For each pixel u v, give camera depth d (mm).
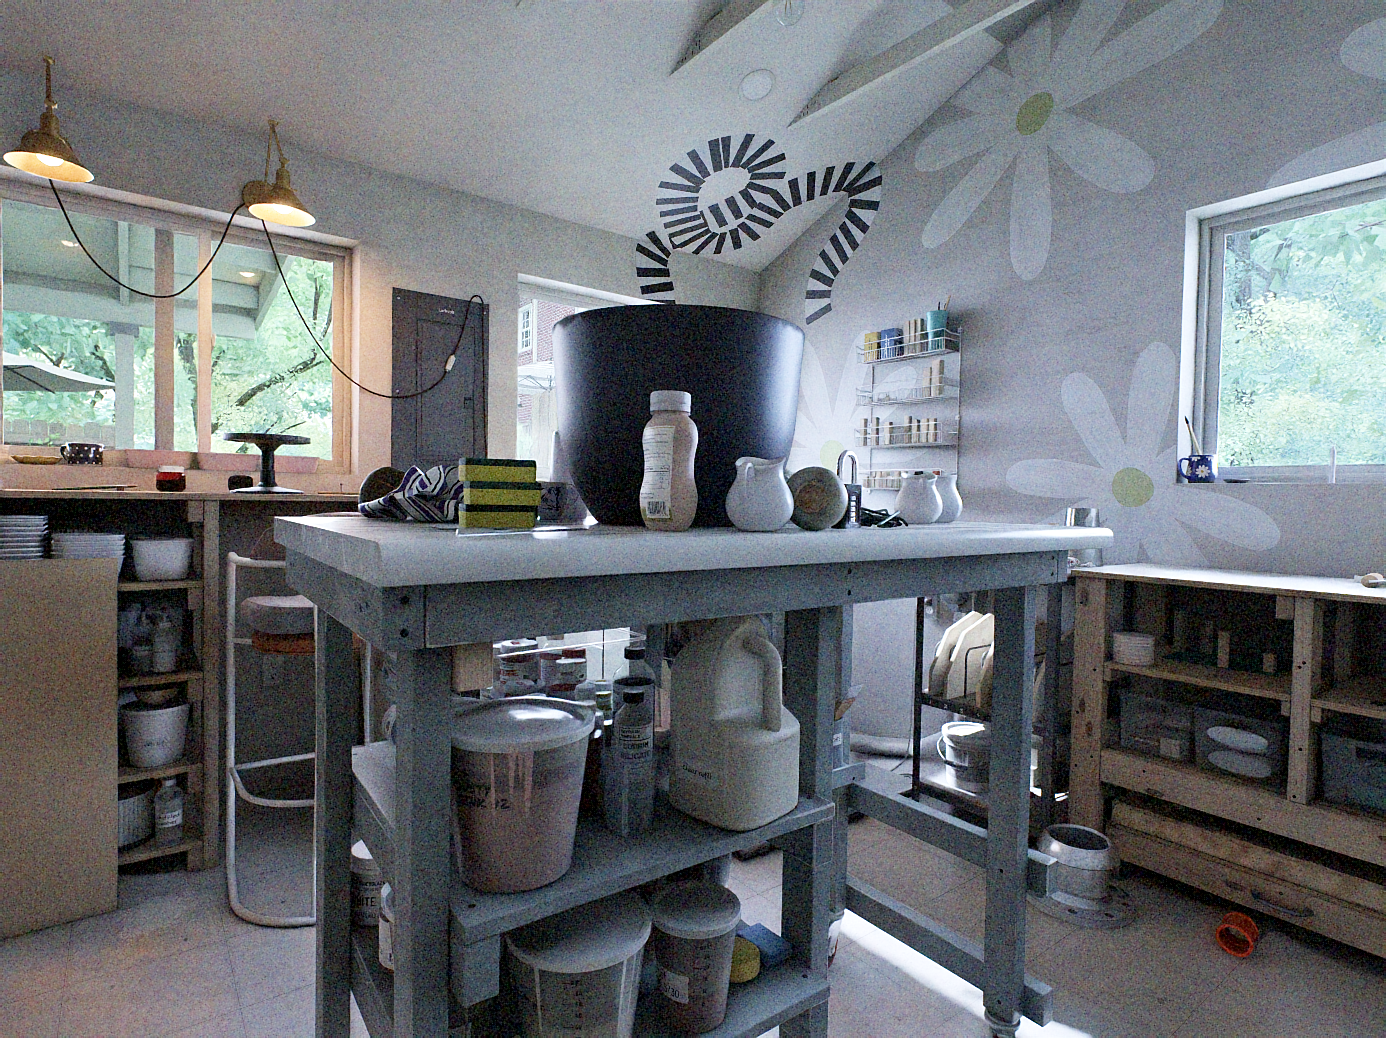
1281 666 2154
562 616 760
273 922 1867
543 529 866
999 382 2976
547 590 749
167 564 2098
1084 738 2232
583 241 3434
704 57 2633
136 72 2327
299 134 2661
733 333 998
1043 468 2833
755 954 1038
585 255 3443
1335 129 2146
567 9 2427
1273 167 2262
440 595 685
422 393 3005
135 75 2335
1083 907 1990
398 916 754
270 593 2705
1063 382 2772
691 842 890
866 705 3516
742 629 965
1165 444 2499
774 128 3113
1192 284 2500
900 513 1414
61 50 2217
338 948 1094
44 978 1660
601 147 3014
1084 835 2129
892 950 1823
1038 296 2848
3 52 2188
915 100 3130
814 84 2936
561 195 3224
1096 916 1951
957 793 2536
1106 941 1878
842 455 1112
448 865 737
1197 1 2422
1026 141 2885
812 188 3527
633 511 1058
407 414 2975
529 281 3369
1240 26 2329
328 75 2471
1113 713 2514
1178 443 2473
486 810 755
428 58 2488
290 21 2277
